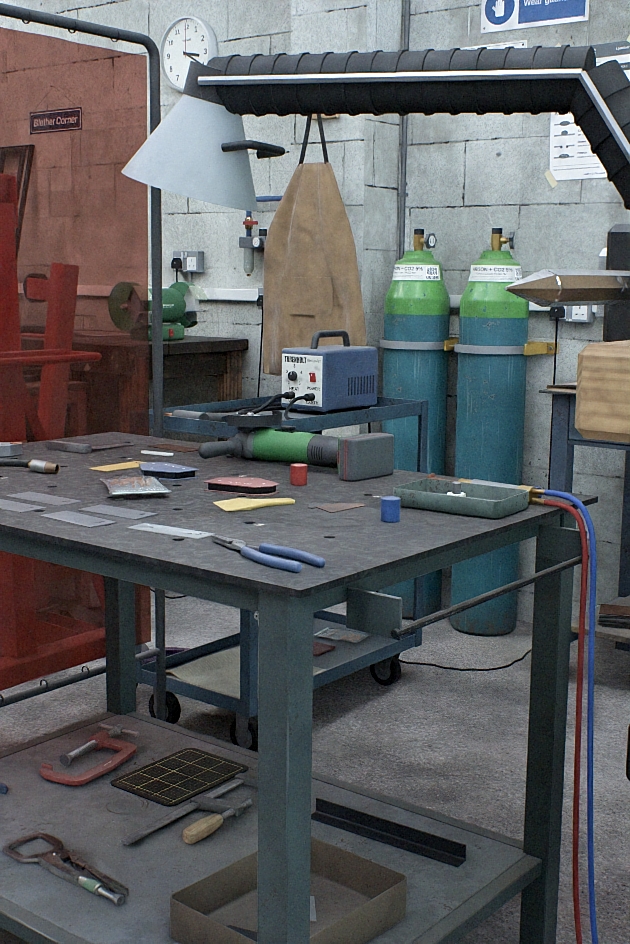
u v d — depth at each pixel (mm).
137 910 1933
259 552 1551
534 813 2118
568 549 1927
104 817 2258
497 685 3642
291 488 2077
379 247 4373
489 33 4120
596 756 3116
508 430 4012
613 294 277
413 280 4138
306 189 4290
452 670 3774
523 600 4309
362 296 4322
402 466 4225
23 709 3396
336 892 1991
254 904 1950
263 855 1531
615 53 3851
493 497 1957
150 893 1986
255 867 1987
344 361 3398
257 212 4850
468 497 1852
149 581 1614
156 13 5058
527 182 4101
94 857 2105
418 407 3458
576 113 1972
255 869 1988
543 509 1921
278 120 4729
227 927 1757
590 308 3974
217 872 1919
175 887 2006
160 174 2197
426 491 2020
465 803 2831
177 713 3251
